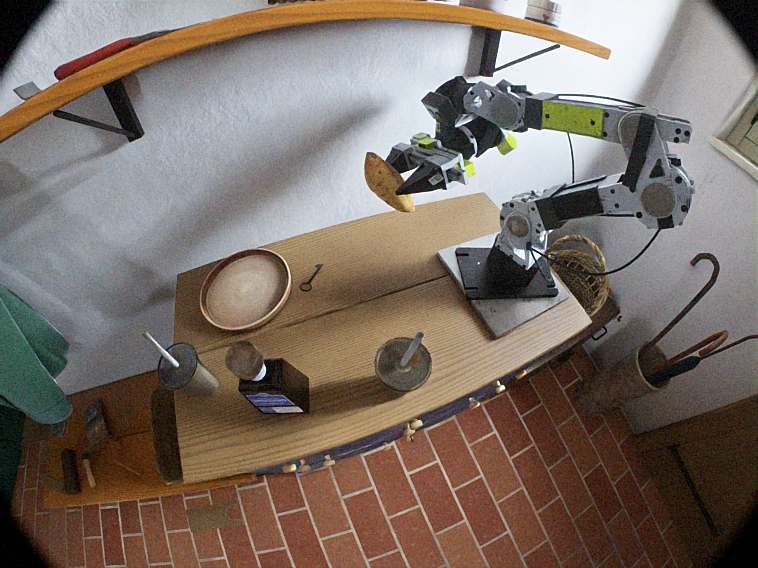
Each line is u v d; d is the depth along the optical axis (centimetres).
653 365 87.1
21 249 31.0
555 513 88.9
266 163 47.6
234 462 35.6
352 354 47.2
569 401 120.2
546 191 39.6
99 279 47.1
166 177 40.2
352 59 37.9
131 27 20.1
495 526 88.9
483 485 100.3
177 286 54.9
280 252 60.6
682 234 70.5
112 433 65.7
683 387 77.7
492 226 66.5
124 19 18.9
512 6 34.8
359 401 42.6
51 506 44.8
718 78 38.9
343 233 64.0
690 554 59.7
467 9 19.4
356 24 33.1
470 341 48.7
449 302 53.5
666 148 22.7
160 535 77.0
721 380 60.5
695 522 61.2
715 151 49.3
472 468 105.0
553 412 117.6
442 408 66.9
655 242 83.2
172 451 62.2
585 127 25.9
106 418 68.0
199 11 23.1
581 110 25.1
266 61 33.2
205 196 47.0
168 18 21.8
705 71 41.4
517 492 97.0
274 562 78.8
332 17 17.4
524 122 32.5
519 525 88.0
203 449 36.2
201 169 42.6
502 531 87.2
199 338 47.8
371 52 37.8
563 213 35.3
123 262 47.8
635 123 20.5
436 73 44.2
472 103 39.0
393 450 110.7
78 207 34.0
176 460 61.8
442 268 58.3
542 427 113.7
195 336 48.0
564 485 96.1
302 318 51.1
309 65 36.4
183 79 29.6
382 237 63.3
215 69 30.8
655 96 61.0
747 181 42.4
